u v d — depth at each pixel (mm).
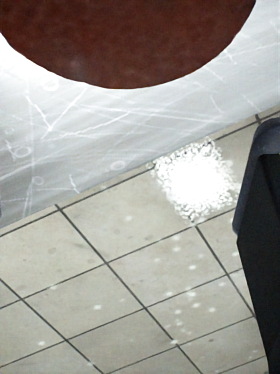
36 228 1478
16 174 210
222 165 1441
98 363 1874
